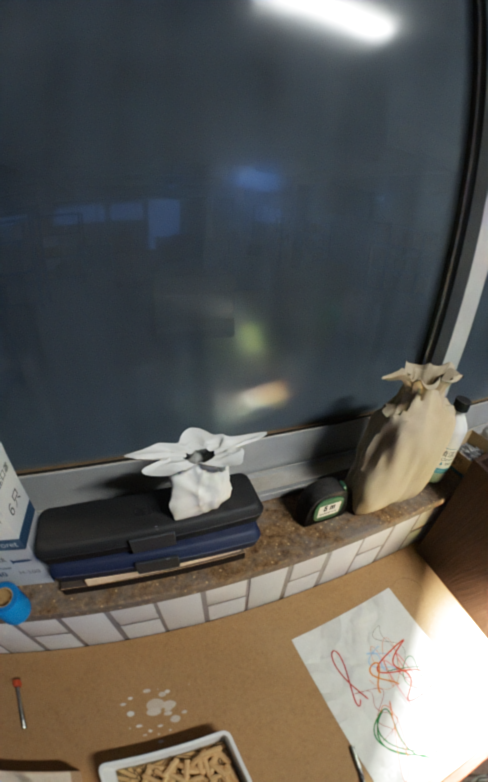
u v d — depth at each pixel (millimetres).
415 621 436
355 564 521
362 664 381
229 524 345
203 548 339
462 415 459
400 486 432
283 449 500
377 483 405
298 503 444
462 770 213
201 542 340
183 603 384
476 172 350
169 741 278
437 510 539
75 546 283
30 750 220
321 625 441
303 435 499
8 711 257
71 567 292
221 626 436
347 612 459
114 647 384
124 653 379
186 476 305
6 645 322
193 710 319
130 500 343
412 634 416
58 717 274
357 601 477
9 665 317
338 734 292
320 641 417
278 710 326
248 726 305
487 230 367
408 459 396
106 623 357
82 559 295
